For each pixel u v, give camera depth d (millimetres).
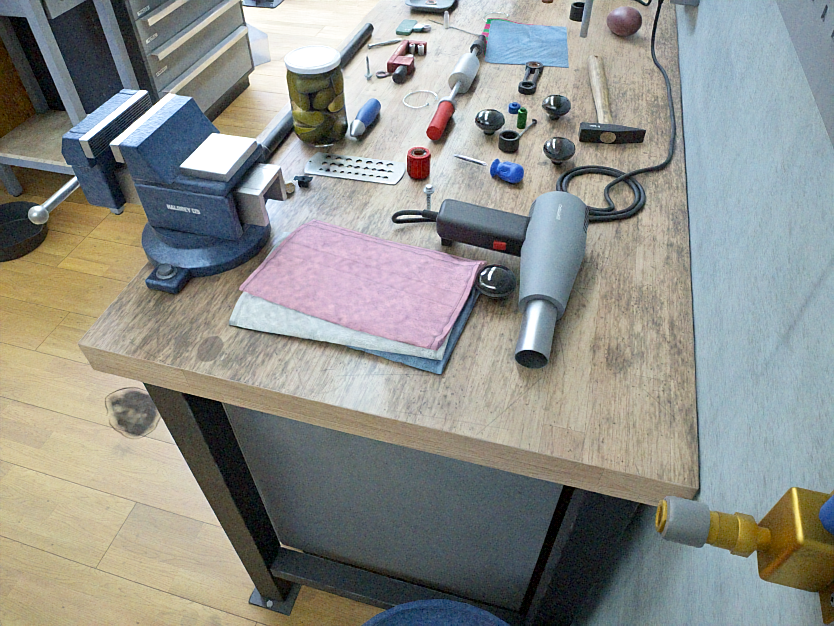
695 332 708
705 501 554
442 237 790
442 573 1229
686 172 942
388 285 732
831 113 397
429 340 659
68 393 1769
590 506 699
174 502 1529
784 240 486
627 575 802
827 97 408
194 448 890
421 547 1165
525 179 922
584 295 748
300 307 709
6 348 1893
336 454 993
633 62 1205
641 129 977
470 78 1101
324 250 778
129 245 2237
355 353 688
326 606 1352
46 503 1528
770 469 428
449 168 945
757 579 411
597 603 969
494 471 895
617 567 876
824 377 375
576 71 1177
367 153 978
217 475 937
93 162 720
